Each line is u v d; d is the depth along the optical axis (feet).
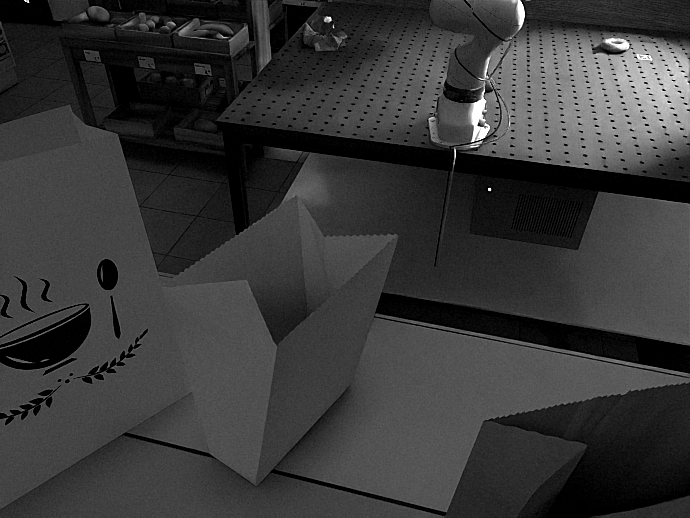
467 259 7.445
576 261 7.449
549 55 7.357
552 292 6.989
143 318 1.725
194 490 1.700
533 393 1.989
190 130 9.943
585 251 7.611
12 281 1.447
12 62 12.861
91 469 1.746
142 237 1.615
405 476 1.745
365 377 2.031
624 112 6.115
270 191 9.968
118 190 1.516
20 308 1.484
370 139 5.567
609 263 7.429
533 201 7.326
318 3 13.597
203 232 9.046
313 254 1.705
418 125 5.809
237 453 1.666
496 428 0.856
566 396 1.982
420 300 7.942
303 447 1.815
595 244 7.730
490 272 7.255
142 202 9.652
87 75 13.664
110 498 1.677
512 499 0.965
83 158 1.429
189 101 11.237
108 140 1.446
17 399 1.569
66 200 1.447
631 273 7.284
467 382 2.021
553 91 6.502
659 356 7.216
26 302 1.488
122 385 1.770
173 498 1.680
